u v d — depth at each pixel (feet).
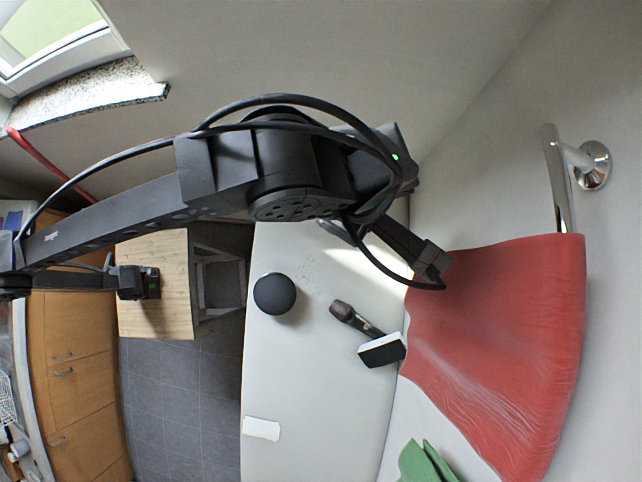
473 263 0.839
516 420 0.446
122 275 1.737
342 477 1.874
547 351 0.417
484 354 0.680
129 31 0.817
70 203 4.635
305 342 2.112
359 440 1.952
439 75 1.086
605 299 0.421
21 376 1.879
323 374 2.066
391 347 1.858
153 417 4.539
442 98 1.256
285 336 2.120
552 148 0.464
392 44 0.955
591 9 0.292
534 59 0.659
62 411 2.558
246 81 1.300
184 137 0.529
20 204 2.295
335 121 1.663
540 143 0.724
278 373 2.065
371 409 2.007
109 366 4.150
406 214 2.293
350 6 0.782
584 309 0.373
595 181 0.460
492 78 0.983
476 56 0.891
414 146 1.844
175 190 0.585
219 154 0.551
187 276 2.379
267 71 1.218
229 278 5.104
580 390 0.424
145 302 2.330
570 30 0.423
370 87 1.283
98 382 3.712
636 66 0.228
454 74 1.050
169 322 2.302
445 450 1.041
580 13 0.345
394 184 0.585
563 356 0.370
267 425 1.966
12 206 2.293
